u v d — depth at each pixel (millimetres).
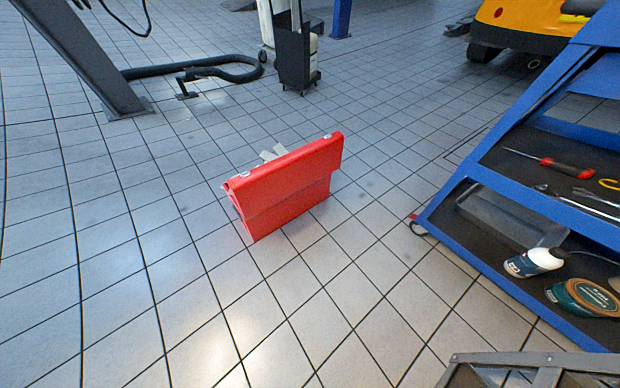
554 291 822
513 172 748
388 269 1018
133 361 806
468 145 1651
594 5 493
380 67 2610
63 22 1396
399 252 1075
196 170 1413
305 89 2038
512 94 2145
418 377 788
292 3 2145
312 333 849
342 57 2796
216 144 1597
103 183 1319
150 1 3854
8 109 1726
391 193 1327
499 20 1971
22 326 885
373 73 2497
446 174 1447
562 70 515
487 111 1960
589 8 497
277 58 1950
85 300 928
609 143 818
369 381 774
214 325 863
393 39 3238
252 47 2914
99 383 778
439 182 1398
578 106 1975
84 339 850
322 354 812
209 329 855
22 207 1205
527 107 574
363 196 1306
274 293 936
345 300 926
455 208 1063
